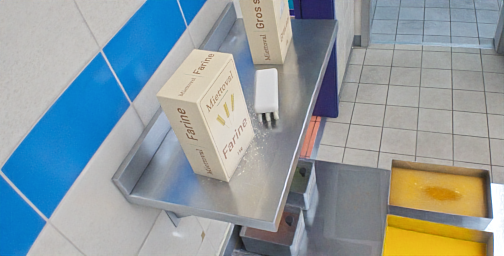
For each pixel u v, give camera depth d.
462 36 2.898
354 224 1.035
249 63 0.751
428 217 0.982
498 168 2.085
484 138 2.237
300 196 1.040
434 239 0.958
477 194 0.995
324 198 1.104
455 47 2.826
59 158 0.461
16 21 0.384
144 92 0.603
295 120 0.624
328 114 2.539
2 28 0.368
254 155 0.588
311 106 0.647
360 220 1.040
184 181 0.576
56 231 0.465
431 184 1.039
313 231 1.041
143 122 0.608
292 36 0.788
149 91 0.614
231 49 0.794
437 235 0.962
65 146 0.468
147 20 0.592
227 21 0.828
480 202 0.979
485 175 1.021
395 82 2.681
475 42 2.828
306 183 1.086
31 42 0.406
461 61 2.714
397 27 3.108
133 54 0.570
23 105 0.406
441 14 3.131
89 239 0.522
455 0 3.236
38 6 0.408
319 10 2.003
